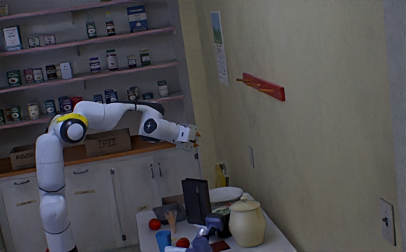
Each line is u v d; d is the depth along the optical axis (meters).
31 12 4.658
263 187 2.995
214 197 3.171
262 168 2.942
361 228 1.758
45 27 4.696
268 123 2.662
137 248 4.661
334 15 1.680
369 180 1.636
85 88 4.812
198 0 3.999
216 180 3.696
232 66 3.244
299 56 2.057
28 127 4.818
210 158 4.409
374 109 1.524
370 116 1.556
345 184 1.827
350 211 1.824
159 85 4.702
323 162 1.998
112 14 4.761
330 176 1.952
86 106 2.434
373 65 1.485
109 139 4.404
